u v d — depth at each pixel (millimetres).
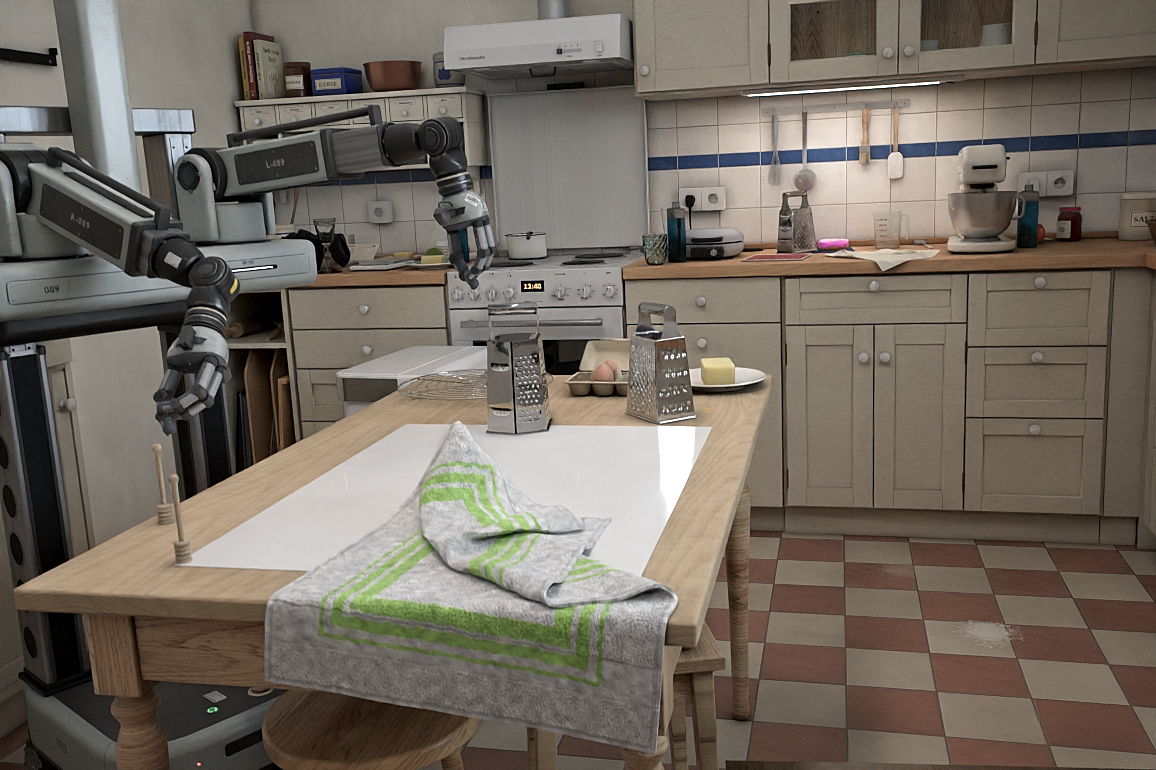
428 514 1371
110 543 1400
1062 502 3283
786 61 3474
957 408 3300
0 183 1731
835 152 3801
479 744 2323
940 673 2546
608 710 1099
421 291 3634
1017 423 3268
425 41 4074
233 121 4078
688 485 1528
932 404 3322
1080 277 3148
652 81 3584
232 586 1227
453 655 1127
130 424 3486
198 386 1537
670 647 1195
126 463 3467
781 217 3637
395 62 3905
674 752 2012
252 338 3950
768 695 2476
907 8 3362
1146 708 2354
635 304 3470
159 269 1671
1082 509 3274
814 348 3372
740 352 3422
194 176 1978
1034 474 3293
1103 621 2789
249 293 4128
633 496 1486
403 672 1144
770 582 3140
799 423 3422
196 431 2254
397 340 3689
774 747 2257
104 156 1954
